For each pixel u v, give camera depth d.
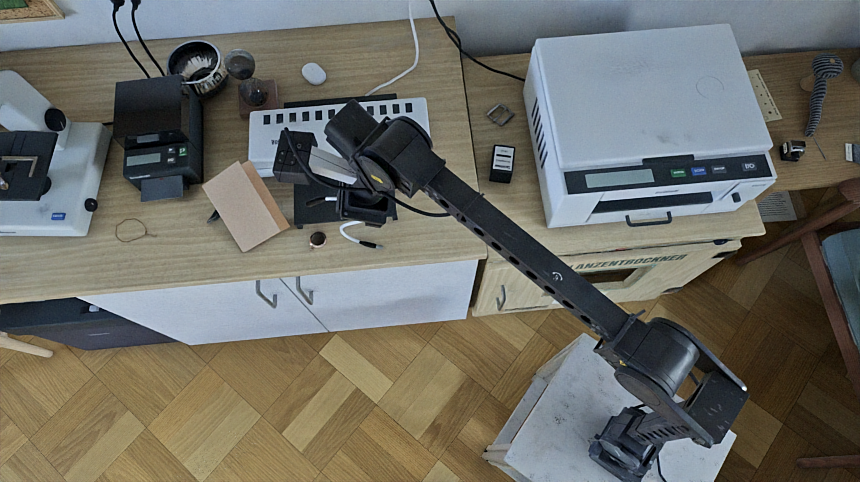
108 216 1.101
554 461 1.087
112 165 1.142
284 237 1.084
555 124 1.070
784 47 1.512
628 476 1.016
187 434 1.675
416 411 1.696
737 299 1.817
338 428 1.680
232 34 1.261
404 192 0.679
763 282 1.837
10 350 1.768
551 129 1.093
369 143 0.696
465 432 1.674
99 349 1.768
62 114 1.066
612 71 1.114
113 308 1.251
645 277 1.452
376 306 1.461
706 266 1.408
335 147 0.736
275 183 1.126
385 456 1.651
